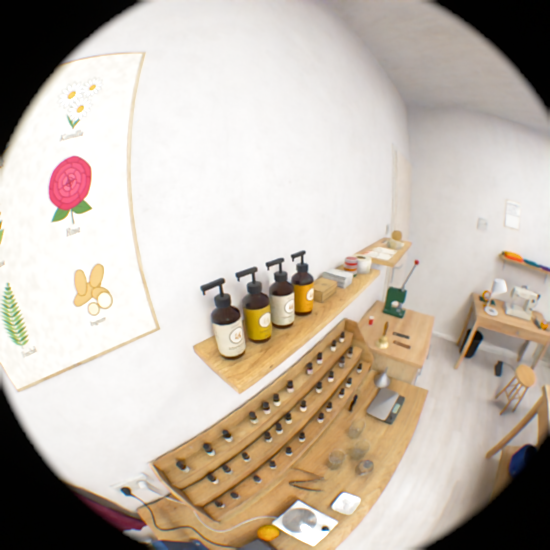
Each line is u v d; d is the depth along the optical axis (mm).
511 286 1524
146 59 193
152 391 389
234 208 484
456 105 1290
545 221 981
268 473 538
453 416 1225
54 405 171
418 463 929
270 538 274
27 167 102
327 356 959
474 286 1907
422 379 1772
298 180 632
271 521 363
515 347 1507
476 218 1708
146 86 231
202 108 342
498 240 1564
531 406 731
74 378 232
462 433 1011
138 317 346
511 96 508
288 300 508
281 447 652
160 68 229
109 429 283
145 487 301
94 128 189
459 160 1628
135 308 339
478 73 556
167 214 364
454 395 1446
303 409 743
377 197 1223
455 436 1019
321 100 623
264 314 457
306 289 559
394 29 537
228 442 542
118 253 297
